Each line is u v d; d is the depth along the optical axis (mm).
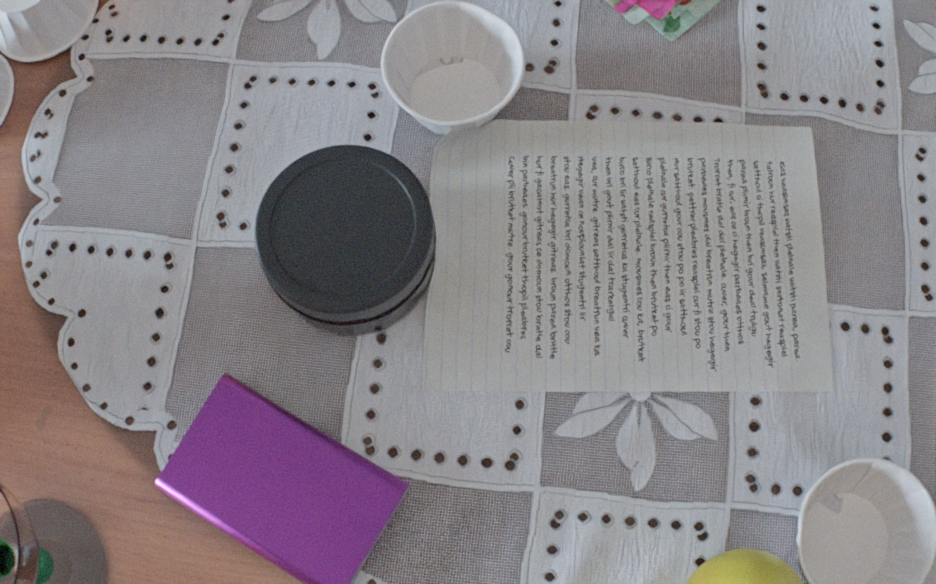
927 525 468
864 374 526
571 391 525
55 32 574
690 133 566
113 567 503
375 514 499
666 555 499
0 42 587
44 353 536
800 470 512
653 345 532
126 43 586
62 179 563
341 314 487
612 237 549
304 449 508
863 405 521
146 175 566
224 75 584
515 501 511
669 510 507
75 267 546
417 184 503
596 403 524
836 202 554
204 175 560
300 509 500
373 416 526
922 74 580
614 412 523
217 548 506
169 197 558
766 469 513
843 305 537
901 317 535
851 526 502
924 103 574
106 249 551
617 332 534
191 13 594
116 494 514
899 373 526
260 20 590
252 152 565
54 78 586
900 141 566
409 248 494
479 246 549
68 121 572
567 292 541
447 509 512
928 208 553
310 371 533
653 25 585
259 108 573
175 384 531
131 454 520
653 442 518
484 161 563
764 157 562
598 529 504
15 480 515
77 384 528
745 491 509
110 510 511
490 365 530
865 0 594
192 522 510
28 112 580
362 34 587
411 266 491
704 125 567
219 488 503
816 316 536
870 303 541
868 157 566
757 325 535
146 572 502
